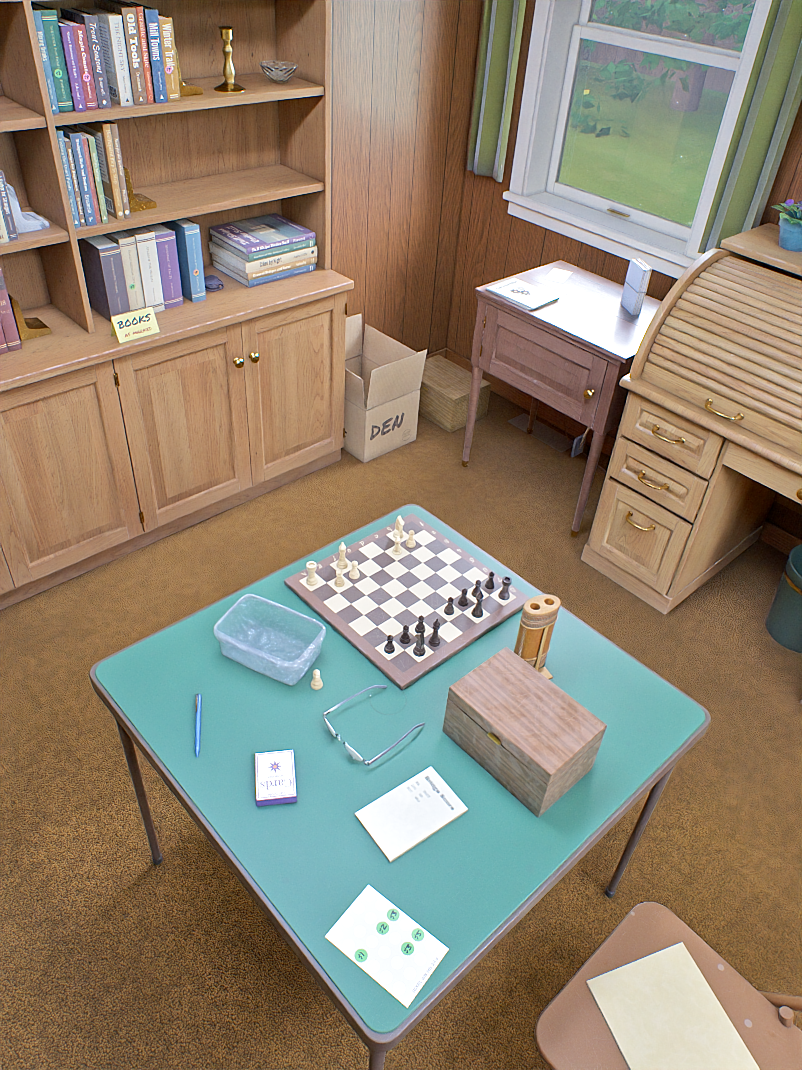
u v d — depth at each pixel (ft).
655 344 7.924
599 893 6.522
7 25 6.508
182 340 8.211
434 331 12.807
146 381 8.177
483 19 10.046
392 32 9.522
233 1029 5.592
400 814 4.360
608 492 8.949
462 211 11.804
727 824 7.084
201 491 9.469
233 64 8.381
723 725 7.928
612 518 9.090
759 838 6.999
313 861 4.143
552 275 9.924
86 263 7.962
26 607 8.531
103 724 7.461
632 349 8.490
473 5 10.125
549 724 4.409
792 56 7.733
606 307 9.289
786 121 7.917
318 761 4.606
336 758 4.629
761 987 6.040
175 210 7.896
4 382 7.102
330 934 3.862
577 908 6.414
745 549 10.075
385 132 10.187
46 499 8.068
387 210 10.863
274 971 5.902
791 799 7.325
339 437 10.621
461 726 4.635
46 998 5.665
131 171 8.219
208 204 8.094
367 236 10.854
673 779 7.407
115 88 7.069
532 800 4.387
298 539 9.679
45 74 6.572
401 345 11.000
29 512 8.010
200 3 7.853
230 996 5.753
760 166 8.362
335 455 10.907
